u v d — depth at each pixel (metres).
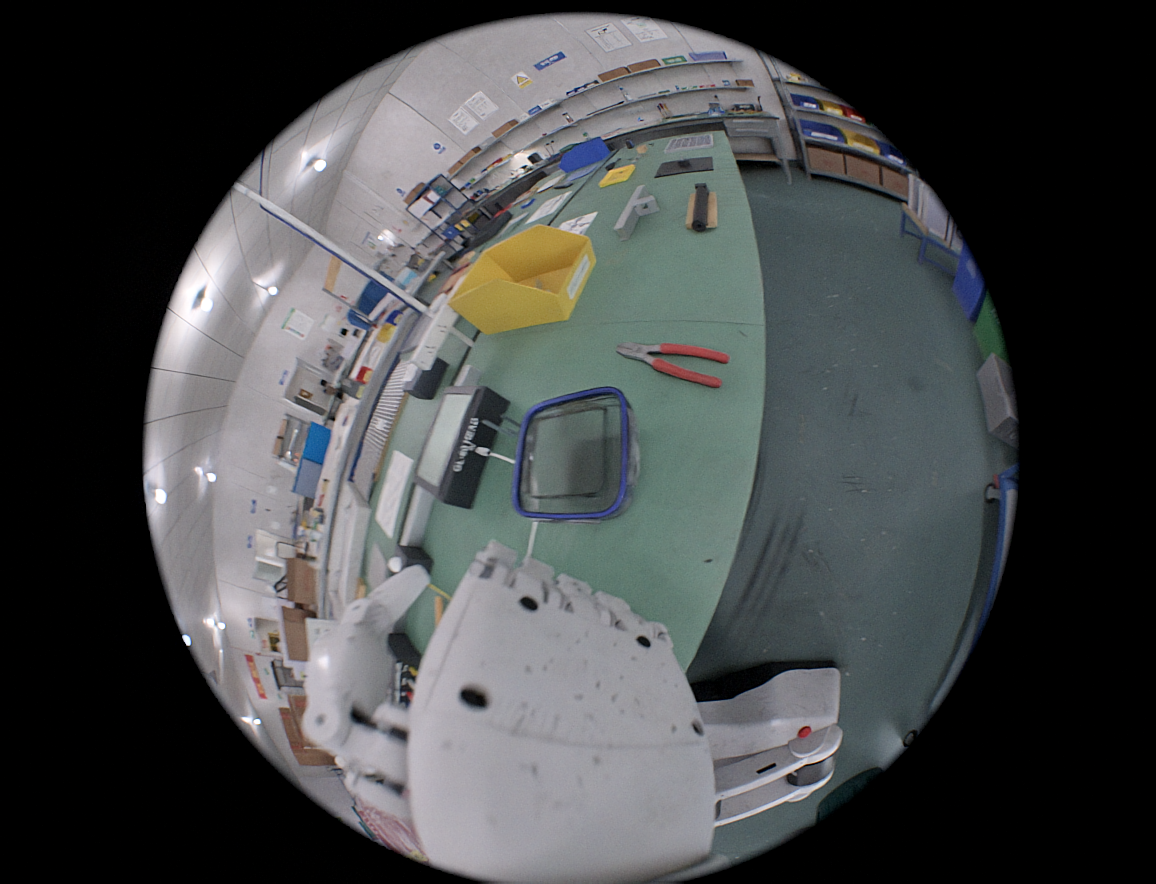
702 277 0.395
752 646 0.714
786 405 0.927
